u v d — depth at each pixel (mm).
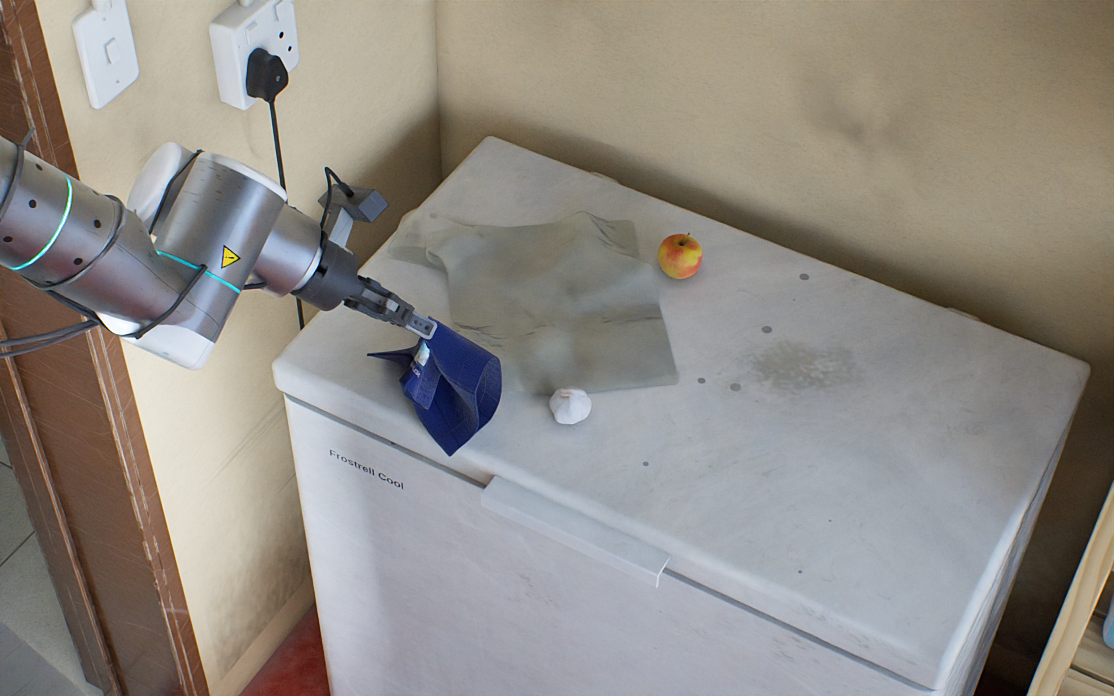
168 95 1971
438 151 2663
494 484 2022
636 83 2367
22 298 2030
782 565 1924
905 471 2025
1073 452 2400
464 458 2043
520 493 2013
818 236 2380
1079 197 2113
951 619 1877
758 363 2144
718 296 2228
